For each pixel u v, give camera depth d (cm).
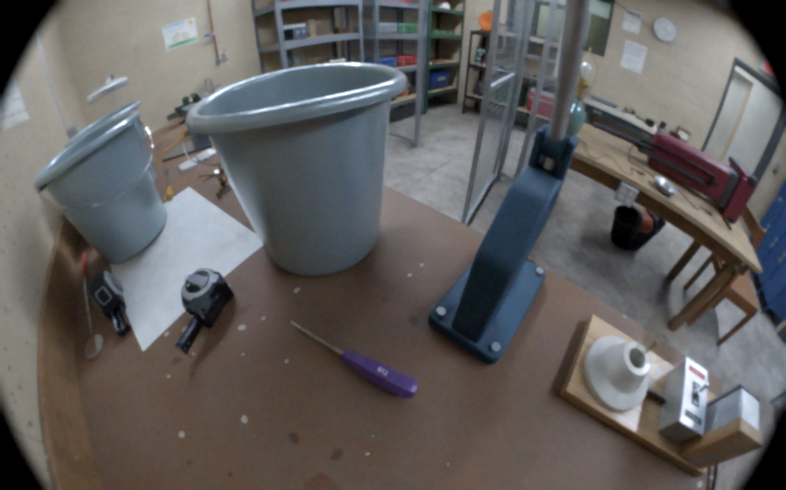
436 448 25.6
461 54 349.1
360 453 25.2
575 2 11.1
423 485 22.7
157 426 23.9
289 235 34.3
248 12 163.3
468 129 323.8
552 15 123.5
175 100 162.2
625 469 20.1
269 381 30.6
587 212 206.6
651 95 208.9
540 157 26.8
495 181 234.0
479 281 26.5
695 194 99.8
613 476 19.9
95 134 38.3
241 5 154.7
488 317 28.3
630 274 156.7
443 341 35.0
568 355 32.4
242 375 30.8
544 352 33.1
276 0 143.2
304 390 30.2
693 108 174.5
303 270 40.3
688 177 97.1
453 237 48.9
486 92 117.2
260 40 188.5
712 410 16.6
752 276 140.7
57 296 29.6
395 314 38.0
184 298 33.2
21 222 24.0
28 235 26.0
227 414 27.0
